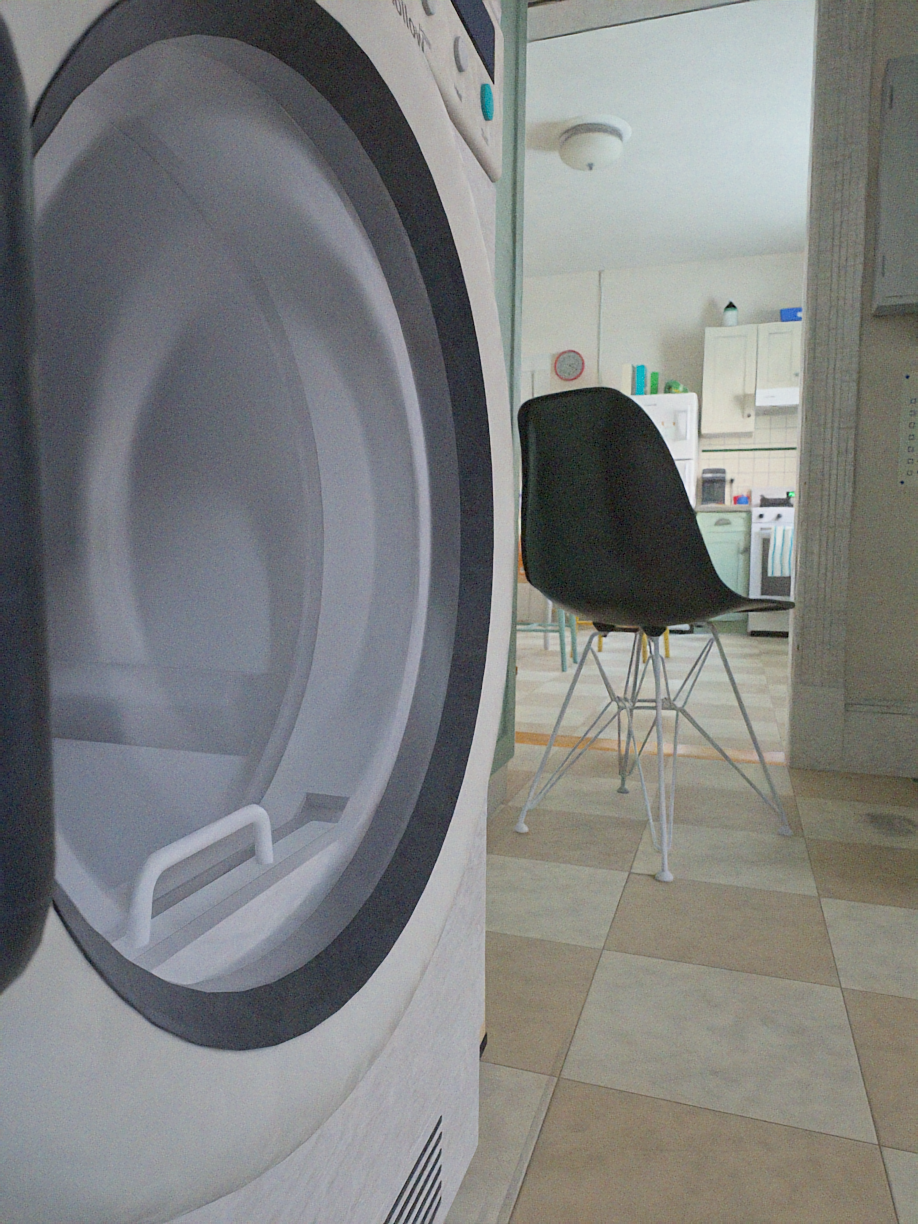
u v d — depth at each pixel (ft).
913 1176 2.403
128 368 2.150
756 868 4.783
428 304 1.539
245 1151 0.883
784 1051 3.006
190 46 0.951
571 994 3.381
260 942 1.277
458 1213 2.248
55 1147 0.639
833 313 6.791
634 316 21.277
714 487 19.645
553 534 4.868
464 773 1.641
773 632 18.975
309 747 1.759
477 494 1.754
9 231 0.376
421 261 1.476
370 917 1.335
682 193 16.885
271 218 1.493
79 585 2.392
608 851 5.030
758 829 5.473
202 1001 0.921
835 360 6.818
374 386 1.741
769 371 19.402
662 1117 2.644
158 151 1.405
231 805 1.976
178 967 1.089
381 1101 1.669
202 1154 0.808
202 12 0.851
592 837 5.278
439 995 1.989
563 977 3.517
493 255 2.205
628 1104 2.705
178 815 1.986
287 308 1.669
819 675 6.997
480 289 1.585
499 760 5.640
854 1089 2.795
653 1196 2.316
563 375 21.857
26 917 0.402
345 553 1.886
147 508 2.304
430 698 1.700
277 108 1.254
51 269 1.998
